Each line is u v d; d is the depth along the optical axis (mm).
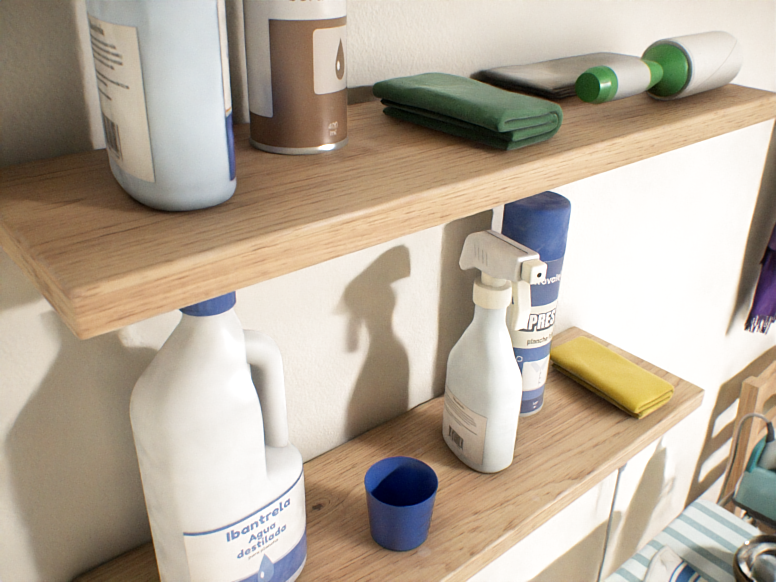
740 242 1241
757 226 1267
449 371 693
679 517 1178
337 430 721
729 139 1065
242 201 381
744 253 1272
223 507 482
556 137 506
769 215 1287
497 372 647
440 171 432
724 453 1651
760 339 1516
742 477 1196
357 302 673
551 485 681
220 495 476
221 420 455
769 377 1421
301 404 674
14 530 524
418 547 611
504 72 643
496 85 659
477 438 675
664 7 827
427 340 763
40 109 432
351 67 571
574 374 833
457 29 630
